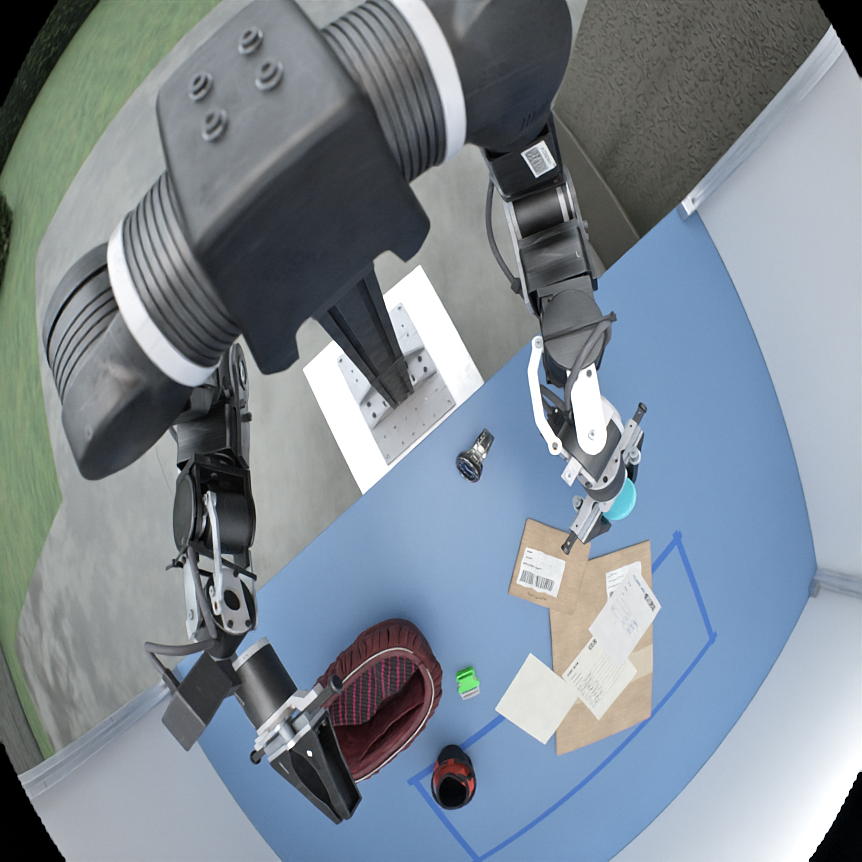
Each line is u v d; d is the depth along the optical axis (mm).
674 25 548
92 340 144
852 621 379
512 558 594
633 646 579
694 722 569
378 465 878
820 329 423
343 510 1339
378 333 455
